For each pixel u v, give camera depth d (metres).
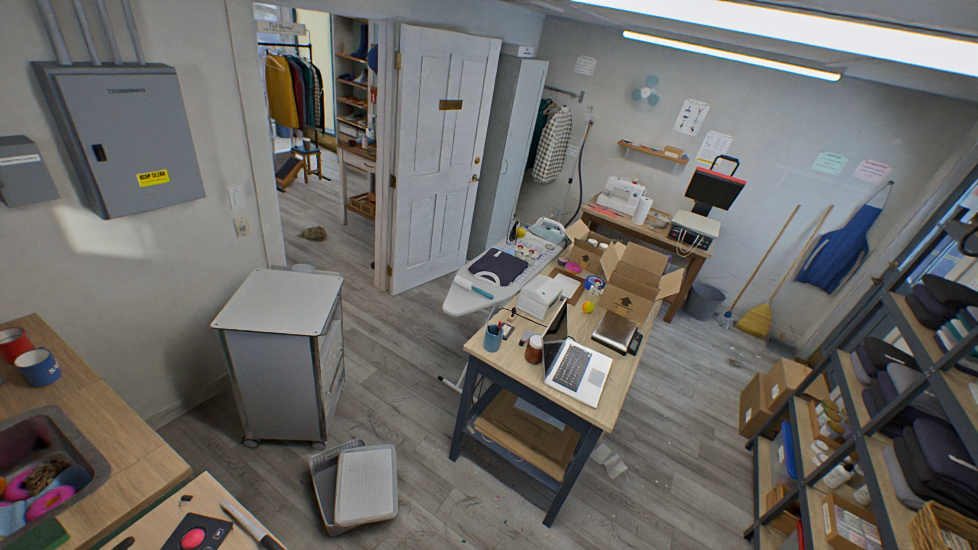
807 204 3.369
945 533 1.254
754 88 3.235
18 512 1.039
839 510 1.755
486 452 2.328
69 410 1.194
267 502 1.901
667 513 2.214
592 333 1.985
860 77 2.759
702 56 3.322
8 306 1.402
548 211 4.637
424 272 3.530
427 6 2.495
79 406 1.209
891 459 1.517
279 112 4.428
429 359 2.857
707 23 0.624
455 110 2.885
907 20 0.476
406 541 1.870
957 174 2.696
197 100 1.640
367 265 3.696
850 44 0.518
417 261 3.395
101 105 1.305
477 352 1.729
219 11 1.576
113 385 1.822
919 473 1.355
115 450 1.124
